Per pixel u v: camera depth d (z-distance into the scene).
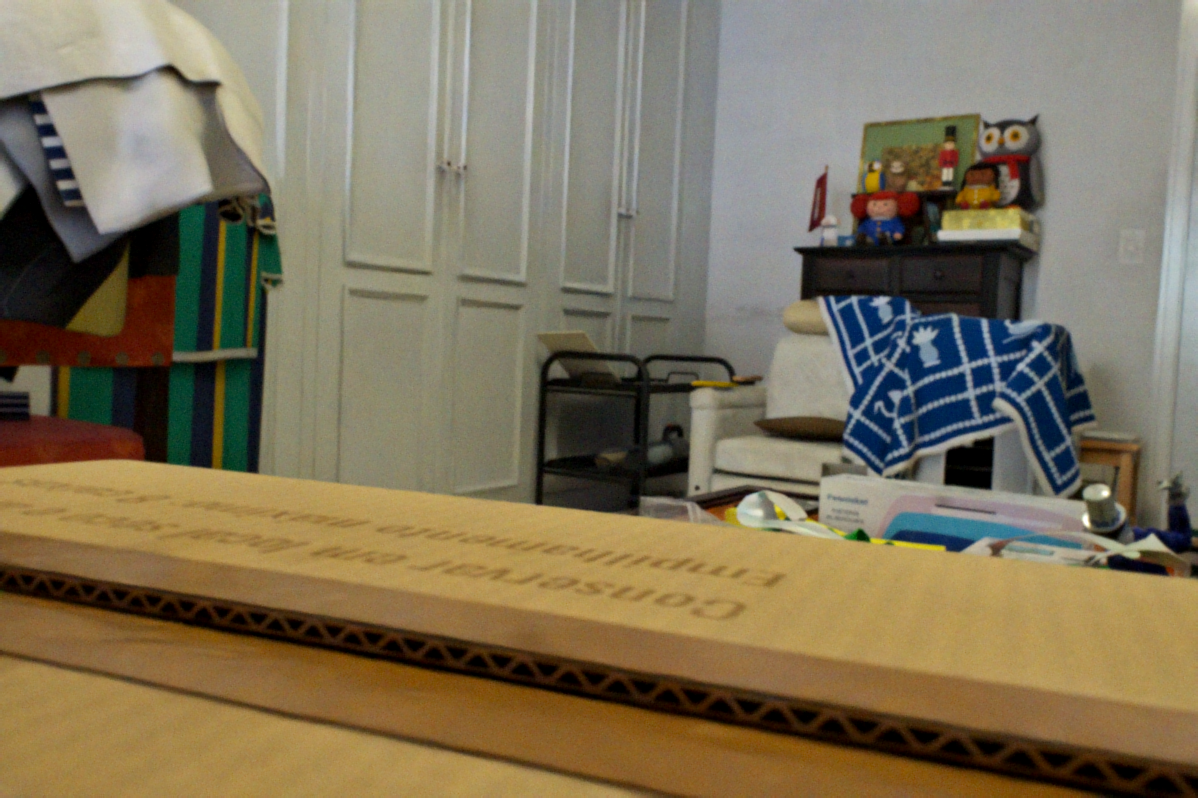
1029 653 0.170
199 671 0.151
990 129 3.612
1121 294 3.553
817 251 3.723
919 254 3.530
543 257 3.421
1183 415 3.459
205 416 2.273
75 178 1.412
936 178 3.842
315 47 2.568
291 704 0.139
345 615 0.167
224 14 2.345
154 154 1.457
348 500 0.306
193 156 1.484
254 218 1.731
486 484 3.235
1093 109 3.592
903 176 3.762
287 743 0.128
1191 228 3.438
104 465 0.361
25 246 1.417
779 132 4.237
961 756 0.129
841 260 3.677
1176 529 0.917
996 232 3.372
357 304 2.738
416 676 0.153
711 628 0.174
